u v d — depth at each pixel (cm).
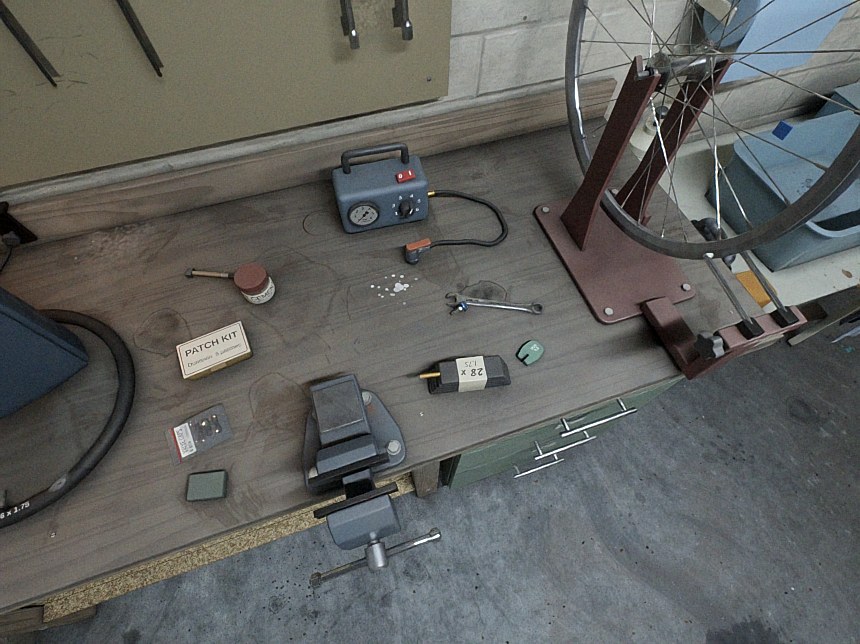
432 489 135.7
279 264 80.3
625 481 147.2
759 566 135.1
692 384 164.5
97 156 71.1
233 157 82.5
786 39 83.5
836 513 142.7
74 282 78.1
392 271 79.7
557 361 71.1
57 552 57.1
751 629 127.2
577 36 72.6
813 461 150.9
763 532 139.8
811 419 158.2
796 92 121.7
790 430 156.1
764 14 77.0
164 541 57.8
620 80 97.4
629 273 78.3
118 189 78.0
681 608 129.6
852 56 116.5
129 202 80.8
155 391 68.1
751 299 77.2
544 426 90.4
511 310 75.8
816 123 104.5
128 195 79.5
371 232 84.2
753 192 99.3
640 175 75.4
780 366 168.4
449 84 84.3
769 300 93.5
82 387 68.4
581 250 80.5
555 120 98.0
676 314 71.6
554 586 132.2
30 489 60.9
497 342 72.7
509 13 76.4
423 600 130.2
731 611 129.3
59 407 66.7
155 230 84.1
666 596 131.1
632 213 80.2
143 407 66.8
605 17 83.1
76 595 112.8
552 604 129.9
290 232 84.1
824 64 115.5
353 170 77.7
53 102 62.6
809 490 146.2
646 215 80.8
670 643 125.4
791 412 159.4
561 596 130.9
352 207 76.2
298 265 80.2
